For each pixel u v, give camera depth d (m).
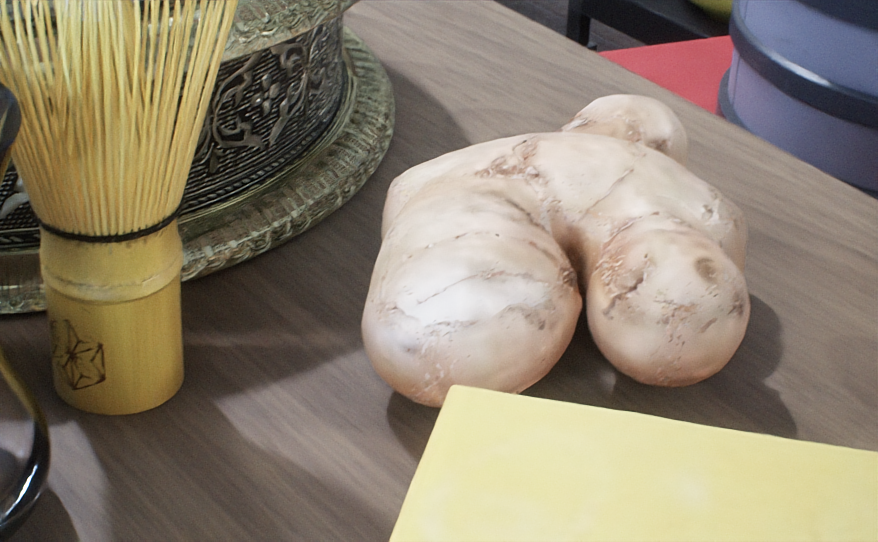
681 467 0.260
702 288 0.366
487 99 0.519
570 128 0.436
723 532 0.247
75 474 0.354
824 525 0.249
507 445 0.262
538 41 0.560
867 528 0.249
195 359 0.393
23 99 0.357
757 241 0.452
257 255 0.434
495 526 0.246
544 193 0.397
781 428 0.379
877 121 0.613
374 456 0.364
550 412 0.270
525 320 0.360
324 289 0.421
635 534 0.246
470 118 0.507
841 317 0.421
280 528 0.342
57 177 0.336
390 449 0.367
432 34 0.560
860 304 0.426
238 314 0.410
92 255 0.350
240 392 0.382
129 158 0.333
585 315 0.416
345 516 0.347
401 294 0.363
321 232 0.445
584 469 0.258
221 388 0.383
